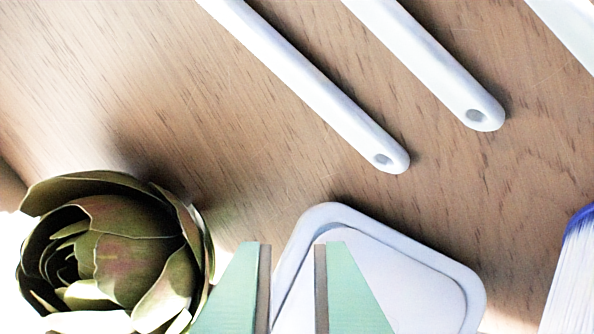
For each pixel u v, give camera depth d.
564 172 0.479
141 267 0.575
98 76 0.556
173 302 0.579
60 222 0.612
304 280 0.541
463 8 0.419
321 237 0.548
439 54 0.435
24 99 0.603
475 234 0.546
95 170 0.623
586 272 0.467
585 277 0.464
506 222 0.527
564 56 0.420
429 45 0.433
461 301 0.553
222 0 0.455
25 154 0.658
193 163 0.592
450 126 0.482
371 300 0.171
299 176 0.563
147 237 0.581
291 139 0.537
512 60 0.433
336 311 0.167
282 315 0.539
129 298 0.573
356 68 0.473
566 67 0.425
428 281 0.550
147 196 0.628
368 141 0.502
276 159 0.558
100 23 0.517
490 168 0.496
